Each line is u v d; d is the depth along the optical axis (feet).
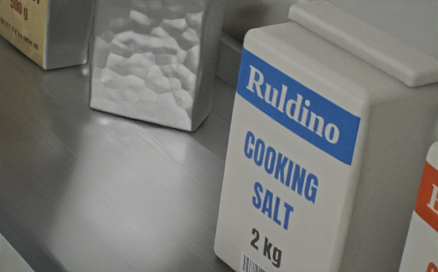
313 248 2.590
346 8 3.333
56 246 2.896
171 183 3.205
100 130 3.423
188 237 2.986
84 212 3.039
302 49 2.540
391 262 2.668
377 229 2.578
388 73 2.469
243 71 2.655
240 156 2.722
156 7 3.303
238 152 2.726
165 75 3.389
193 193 3.171
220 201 2.840
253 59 2.617
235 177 2.756
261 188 2.678
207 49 3.353
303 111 2.515
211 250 2.945
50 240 2.916
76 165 3.239
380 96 2.404
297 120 2.535
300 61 2.509
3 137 3.334
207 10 3.271
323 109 2.468
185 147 3.384
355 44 2.528
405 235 2.648
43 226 2.966
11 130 3.373
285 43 2.561
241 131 2.701
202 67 3.359
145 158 3.308
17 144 3.307
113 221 3.016
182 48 3.336
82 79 3.695
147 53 3.373
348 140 2.432
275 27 2.629
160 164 3.288
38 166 3.215
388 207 2.561
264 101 2.610
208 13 3.278
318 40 2.590
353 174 2.459
